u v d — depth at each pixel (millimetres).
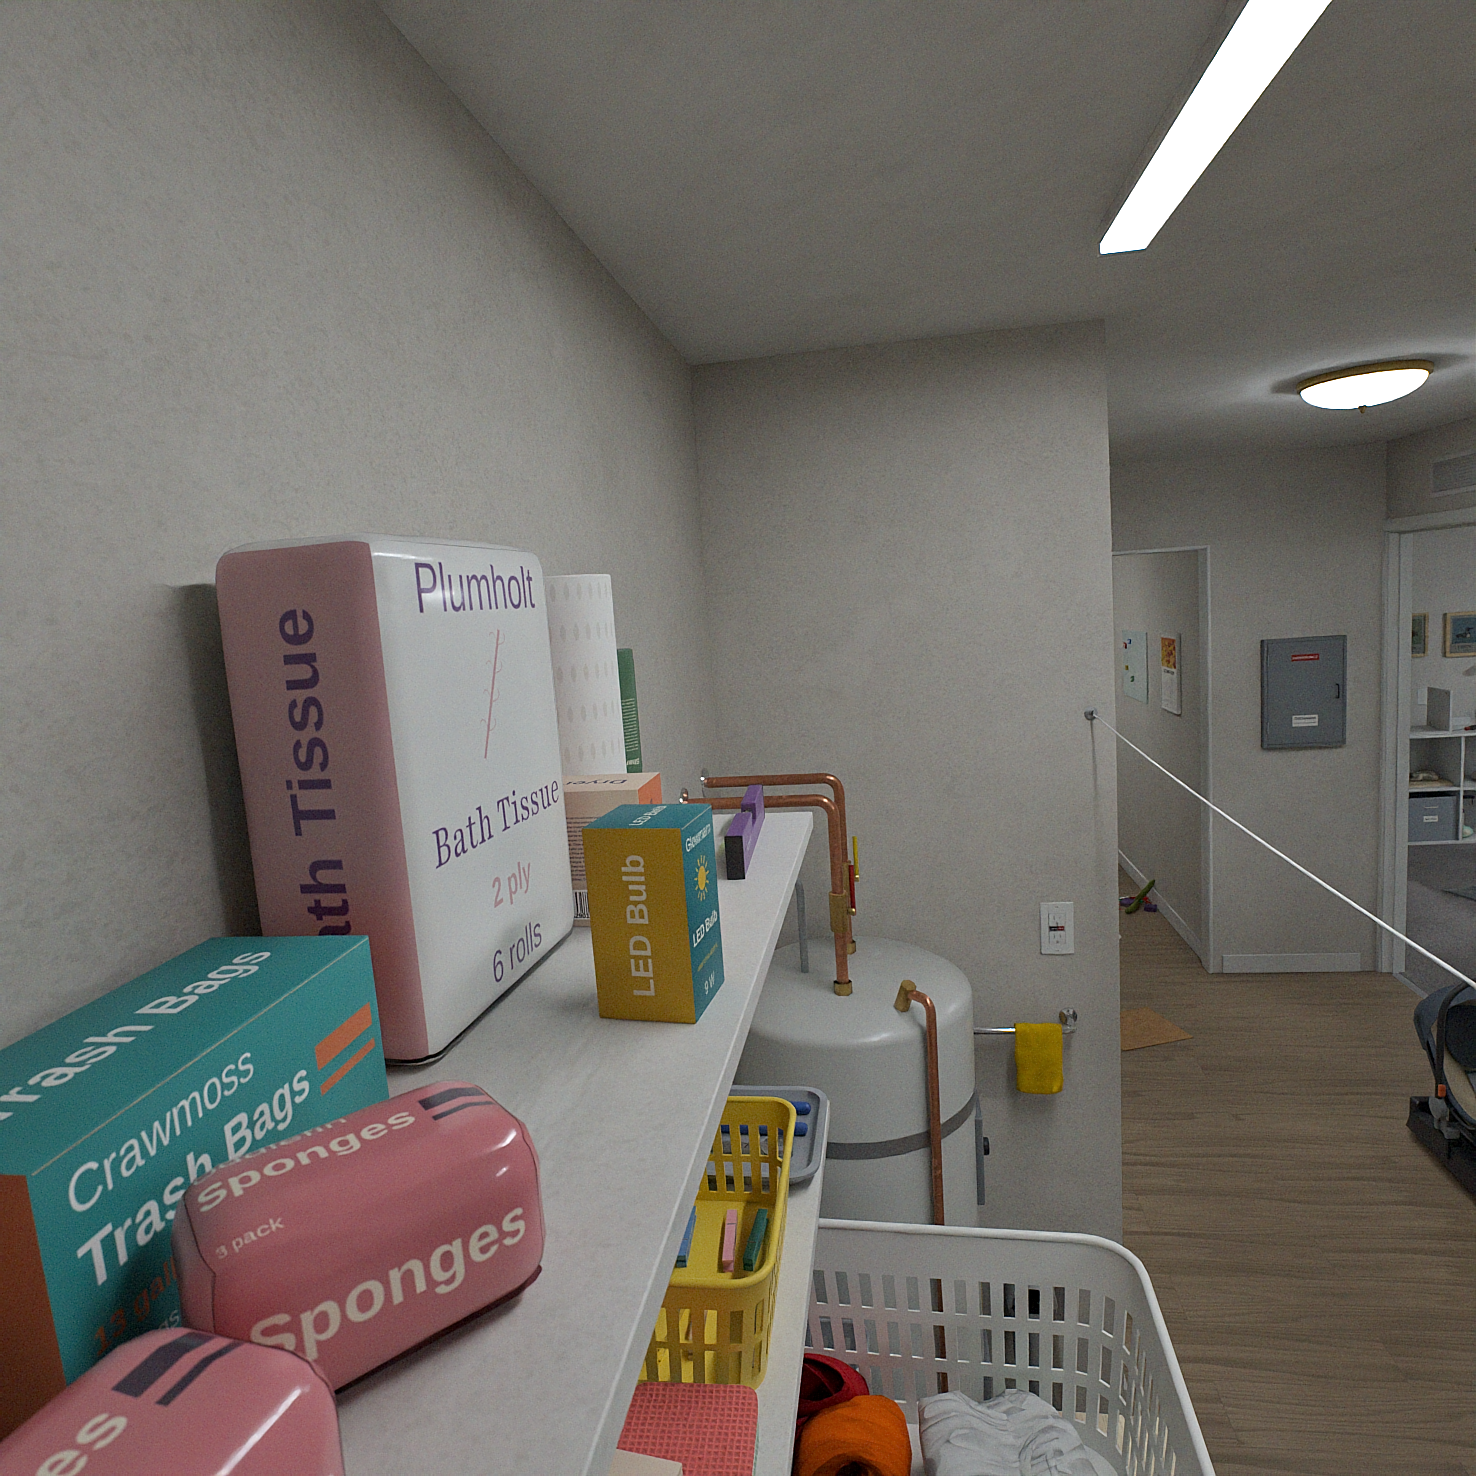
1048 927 1982
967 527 1911
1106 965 1976
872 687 1984
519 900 613
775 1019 1638
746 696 2032
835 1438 1016
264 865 510
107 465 462
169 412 505
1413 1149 3000
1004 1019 2027
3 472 406
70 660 435
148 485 488
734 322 1682
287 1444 213
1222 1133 3176
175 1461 199
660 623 1595
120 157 478
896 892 2031
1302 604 4197
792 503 1964
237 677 499
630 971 558
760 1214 896
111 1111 300
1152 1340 954
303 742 493
